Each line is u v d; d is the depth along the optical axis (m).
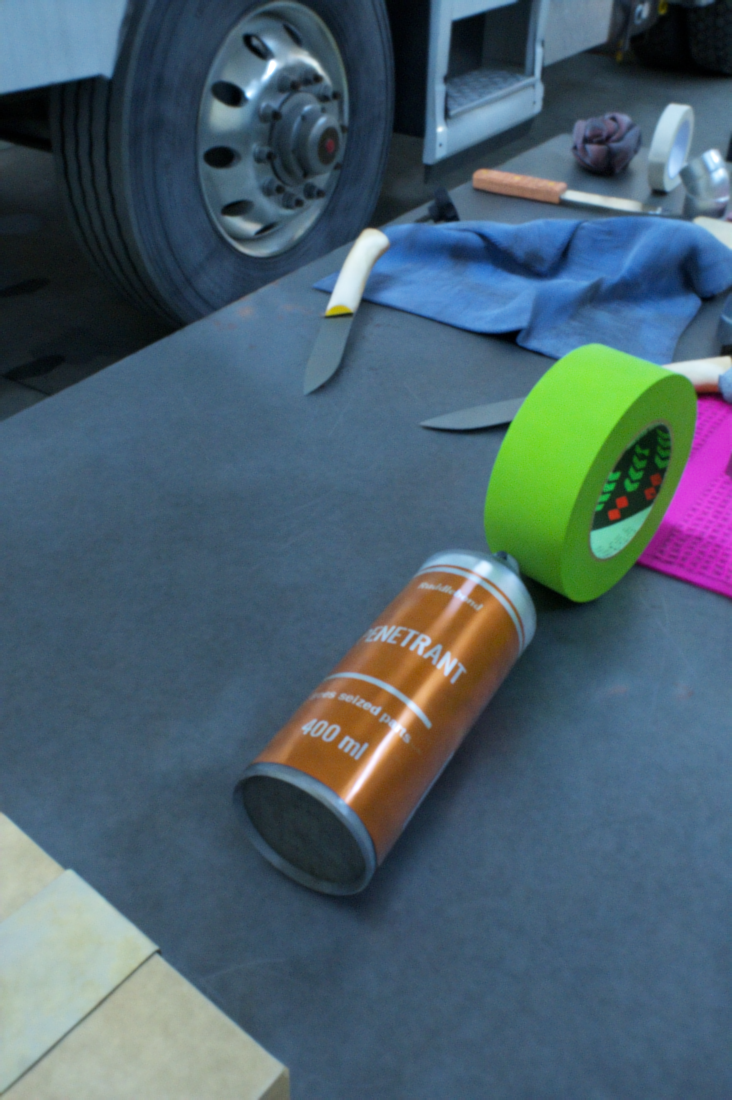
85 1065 0.305
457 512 0.622
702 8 4.823
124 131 2.063
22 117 2.661
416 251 0.932
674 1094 0.347
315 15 2.412
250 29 2.294
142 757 0.465
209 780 0.454
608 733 0.478
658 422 0.511
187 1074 0.303
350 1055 0.357
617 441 0.483
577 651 0.523
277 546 0.593
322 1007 0.371
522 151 4.156
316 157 2.372
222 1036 0.312
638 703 0.494
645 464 0.558
